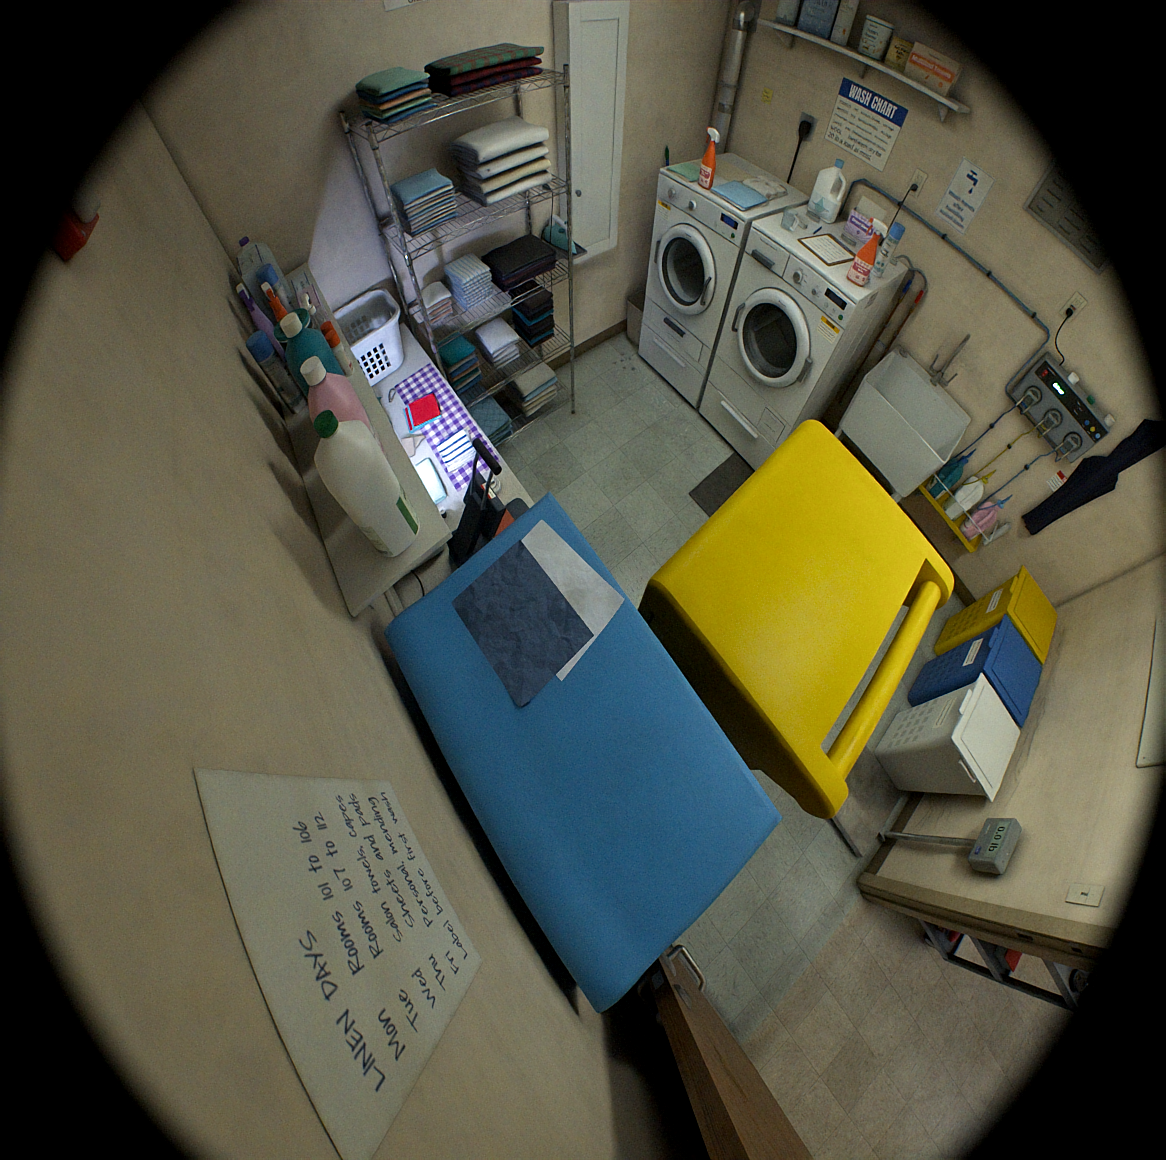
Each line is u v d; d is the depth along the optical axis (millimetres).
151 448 330
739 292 1926
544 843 703
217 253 981
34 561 152
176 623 278
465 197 1638
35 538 157
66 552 181
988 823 1168
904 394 1947
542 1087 379
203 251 820
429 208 1319
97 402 256
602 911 664
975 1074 1267
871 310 1619
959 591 2260
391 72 963
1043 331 1194
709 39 1579
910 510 2378
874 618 886
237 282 1127
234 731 295
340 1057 199
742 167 1891
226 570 402
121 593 224
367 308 1680
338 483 626
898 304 1764
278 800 305
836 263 1500
